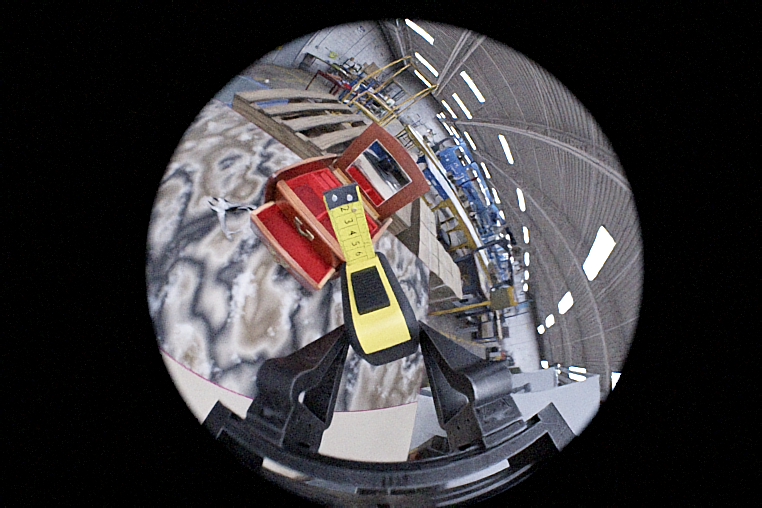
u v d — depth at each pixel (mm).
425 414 1129
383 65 3697
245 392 112
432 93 6391
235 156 173
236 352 136
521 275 2259
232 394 89
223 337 126
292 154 333
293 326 248
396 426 308
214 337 110
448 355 62
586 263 1552
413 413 379
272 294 234
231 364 118
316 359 55
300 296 283
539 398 377
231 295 163
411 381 436
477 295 1994
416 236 1173
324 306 320
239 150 180
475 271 1925
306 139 390
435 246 1330
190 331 71
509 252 1639
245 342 158
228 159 157
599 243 975
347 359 312
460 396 59
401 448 267
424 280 718
